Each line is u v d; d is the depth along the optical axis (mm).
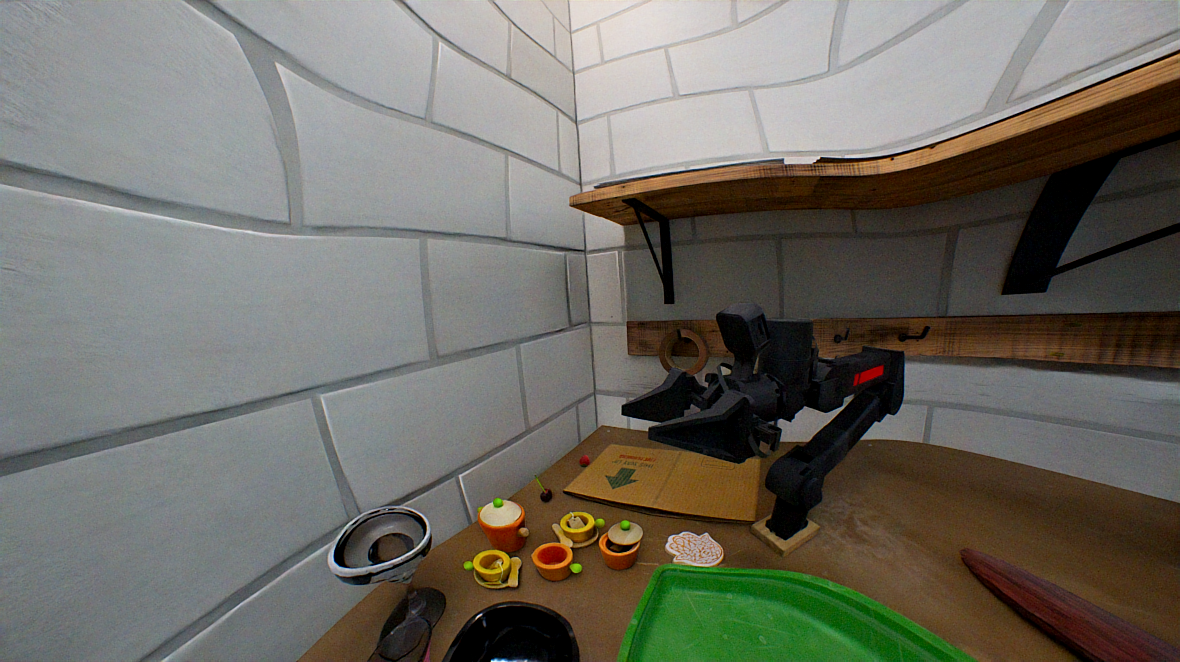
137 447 207
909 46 470
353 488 325
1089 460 456
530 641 236
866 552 313
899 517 357
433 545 423
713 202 599
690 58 658
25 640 204
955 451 490
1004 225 444
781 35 547
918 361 510
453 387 504
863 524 350
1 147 193
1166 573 350
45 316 192
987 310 459
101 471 203
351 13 314
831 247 594
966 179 381
